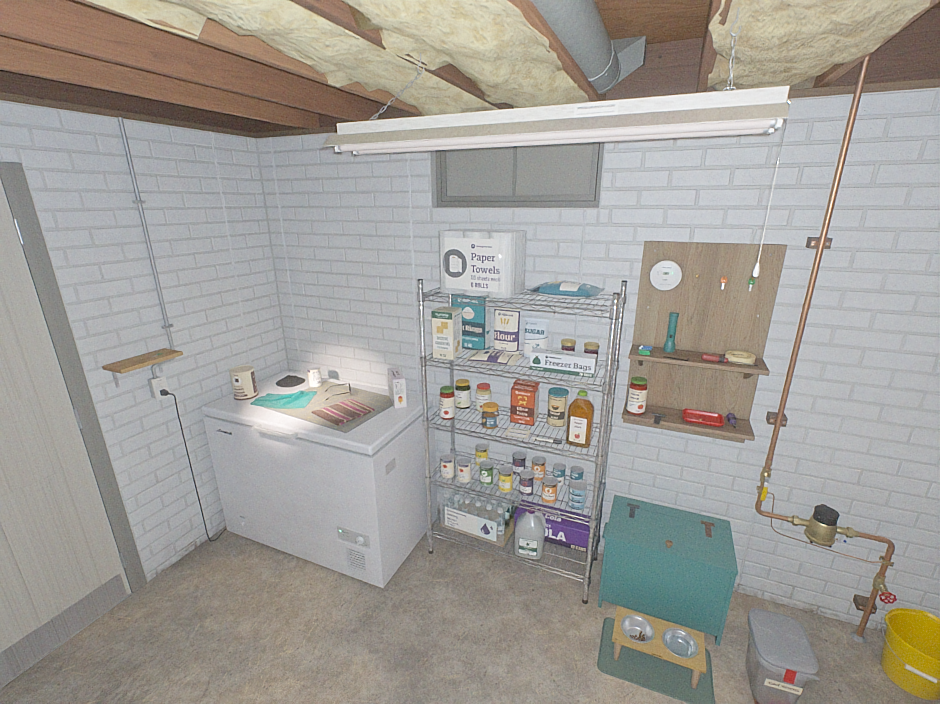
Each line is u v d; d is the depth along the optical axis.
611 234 2.055
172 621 2.181
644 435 2.277
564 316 2.255
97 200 1.977
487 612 2.224
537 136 1.208
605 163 1.978
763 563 2.234
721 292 1.917
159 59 1.446
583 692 1.860
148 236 2.169
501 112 1.246
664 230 1.966
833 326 1.834
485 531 2.443
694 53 1.871
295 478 2.350
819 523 1.971
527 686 1.883
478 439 2.684
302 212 2.694
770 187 1.779
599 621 2.174
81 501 2.066
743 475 2.145
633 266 2.059
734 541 2.257
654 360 1.944
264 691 1.867
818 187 1.721
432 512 2.787
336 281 2.748
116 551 2.234
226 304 2.631
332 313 2.834
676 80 1.922
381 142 1.320
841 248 1.749
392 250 2.535
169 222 2.271
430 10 1.001
